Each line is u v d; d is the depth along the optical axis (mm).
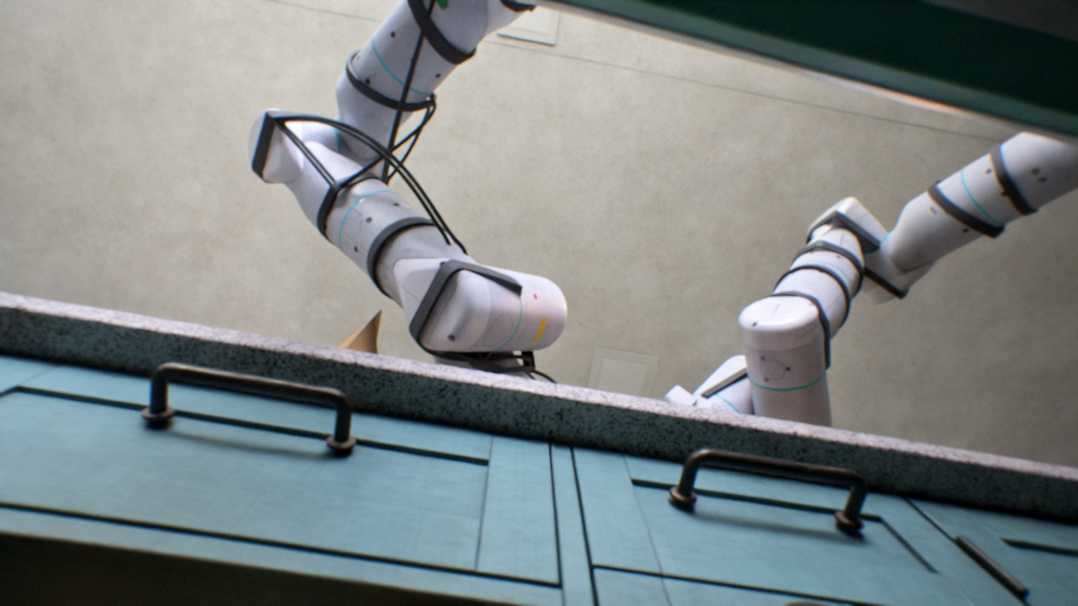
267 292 1857
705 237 1822
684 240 1824
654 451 518
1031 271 1855
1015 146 808
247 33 1670
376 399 505
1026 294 1874
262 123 761
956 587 401
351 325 1885
